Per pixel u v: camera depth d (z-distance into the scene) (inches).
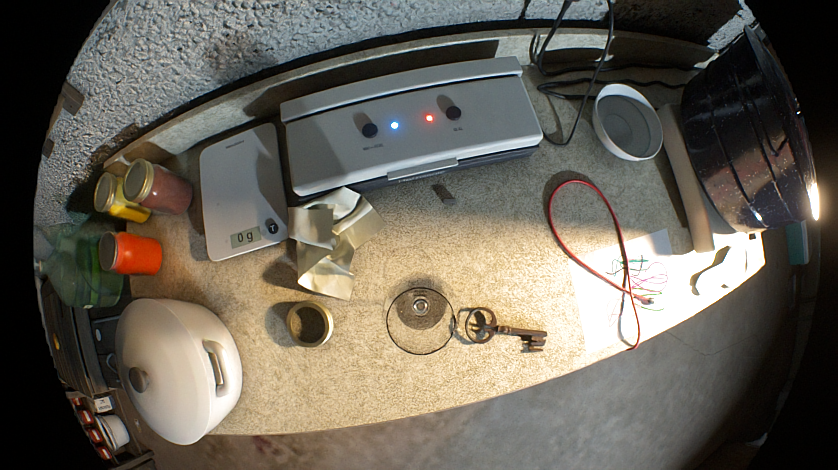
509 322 18.67
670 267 19.27
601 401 49.87
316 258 17.87
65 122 9.14
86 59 6.59
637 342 18.13
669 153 19.48
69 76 5.55
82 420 21.25
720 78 12.06
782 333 51.15
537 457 48.35
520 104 16.78
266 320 18.39
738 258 19.12
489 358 18.36
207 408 13.17
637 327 18.68
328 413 17.70
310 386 17.91
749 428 46.73
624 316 18.78
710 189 15.49
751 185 11.86
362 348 18.32
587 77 21.13
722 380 49.96
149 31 9.50
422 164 16.84
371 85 16.69
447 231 19.34
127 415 45.99
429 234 19.29
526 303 18.84
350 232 19.19
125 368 12.57
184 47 12.25
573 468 47.91
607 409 49.63
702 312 52.25
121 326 13.27
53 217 17.06
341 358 18.21
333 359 18.19
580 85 21.00
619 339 18.57
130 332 12.98
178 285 18.50
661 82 21.13
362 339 18.39
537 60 19.15
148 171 14.47
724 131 12.64
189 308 15.80
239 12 11.90
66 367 22.09
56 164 11.47
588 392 50.13
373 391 17.97
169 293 18.40
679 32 18.62
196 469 45.58
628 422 49.17
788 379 45.21
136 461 35.87
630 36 17.97
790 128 6.61
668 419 49.04
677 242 19.54
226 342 16.85
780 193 9.54
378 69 18.46
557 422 49.35
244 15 12.25
